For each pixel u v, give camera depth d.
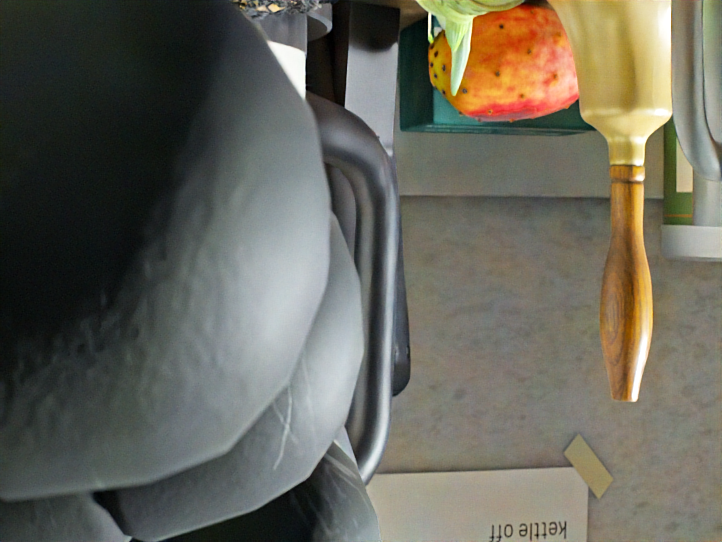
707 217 0.385
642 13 0.514
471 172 0.809
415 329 0.826
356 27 0.621
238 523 0.061
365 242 0.581
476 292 0.831
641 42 0.518
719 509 0.861
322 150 0.567
